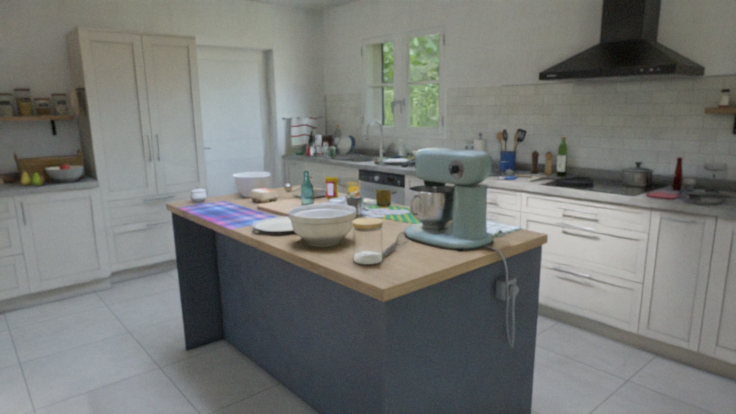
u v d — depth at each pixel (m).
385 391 1.507
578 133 3.502
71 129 4.110
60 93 4.019
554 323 3.243
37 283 3.602
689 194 2.563
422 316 1.556
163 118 4.129
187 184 4.344
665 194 2.724
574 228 3.016
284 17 5.233
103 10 4.126
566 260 3.080
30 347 3.018
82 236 3.756
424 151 1.875
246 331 2.819
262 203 2.656
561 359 2.783
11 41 3.760
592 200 2.895
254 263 2.604
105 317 3.441
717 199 2.473
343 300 2.027
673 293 2.642
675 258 2.608
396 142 4.936
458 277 1.647
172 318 3.411
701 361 2.645
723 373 2.576
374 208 2.508
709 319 2.524
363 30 5.056
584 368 2.684
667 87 3.030
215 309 3.032
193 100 4.262
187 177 4.343
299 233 1.818
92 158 3.893
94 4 4.077
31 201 3.499
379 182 4.318
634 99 3.184
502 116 3.956
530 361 2.067
